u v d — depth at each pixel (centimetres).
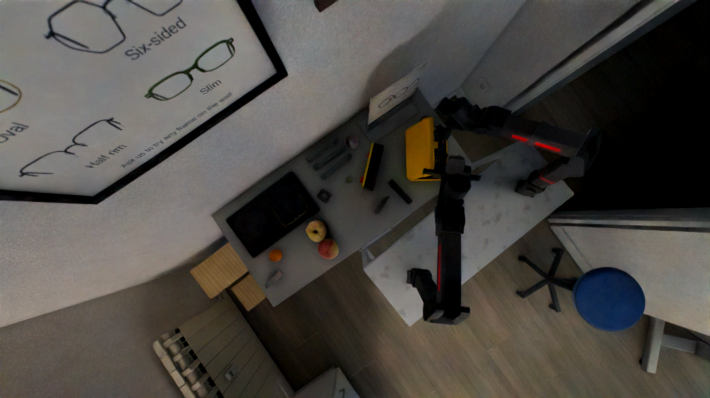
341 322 191.9
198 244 136.7
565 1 101.8
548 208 107.6
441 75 133.9
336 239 107.6
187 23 35.7
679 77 193.7
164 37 35.5
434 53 101.6
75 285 90.9
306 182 108.3
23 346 87.8
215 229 131.5
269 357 175.5
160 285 147.0
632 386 188.6
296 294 192.7
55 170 44.0
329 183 108.2
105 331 110.0
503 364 189.8
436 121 108.4
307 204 107.7
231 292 193.3
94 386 96.7
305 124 87.8
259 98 60.5
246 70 49.2
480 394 189.5
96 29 30.6
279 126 78.1
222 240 161.3
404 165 108.1
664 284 141.2
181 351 122.6
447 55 112.7
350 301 192.2
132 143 48.2
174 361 120.9
